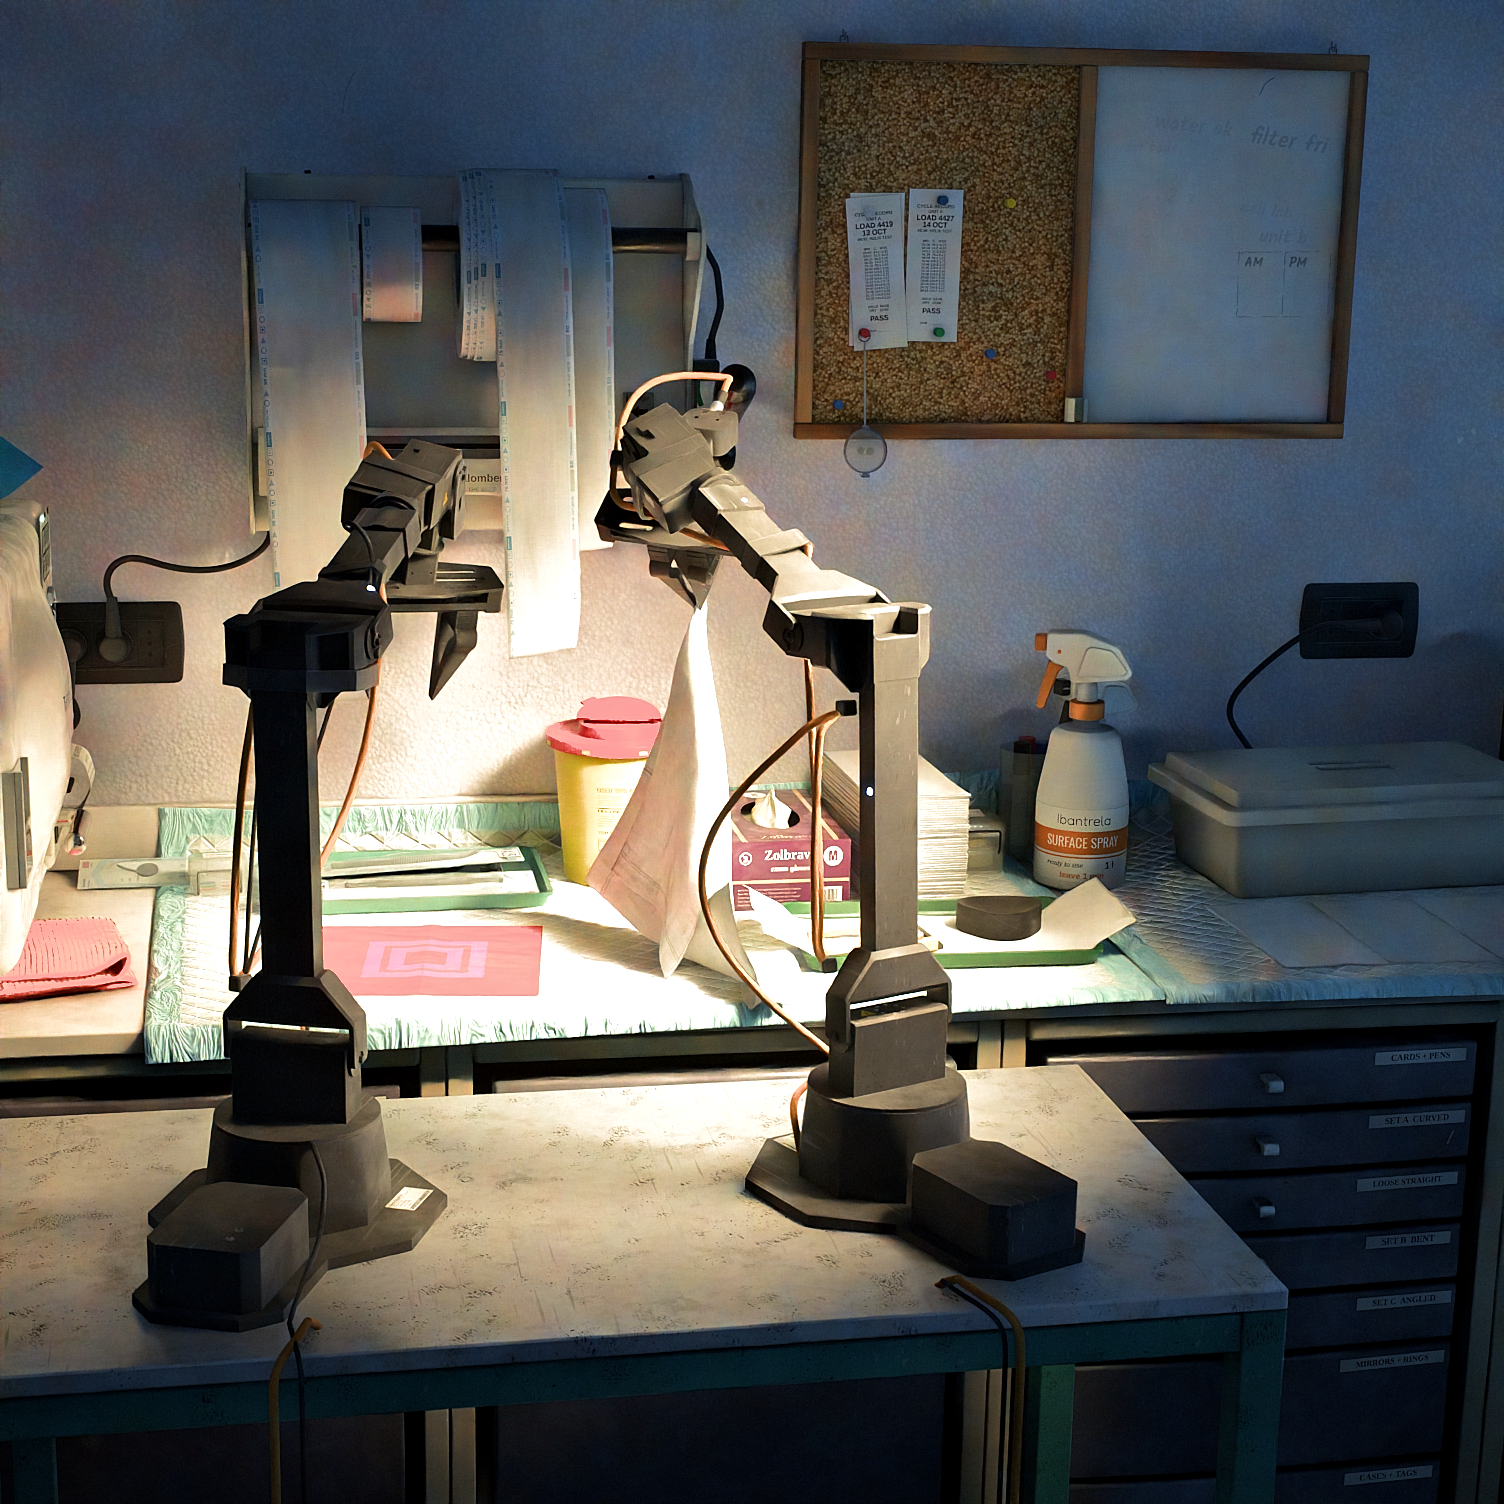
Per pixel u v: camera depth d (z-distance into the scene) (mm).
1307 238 2733
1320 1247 2417
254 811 1913
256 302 2396
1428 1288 2454
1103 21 2654
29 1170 2001
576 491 2458
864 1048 1950
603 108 2592
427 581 2171
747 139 2622
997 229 2675
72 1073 2188
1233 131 2694
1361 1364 2454
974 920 2468
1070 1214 1861
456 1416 2325
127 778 2668
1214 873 2672
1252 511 2802
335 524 2455
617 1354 1741
